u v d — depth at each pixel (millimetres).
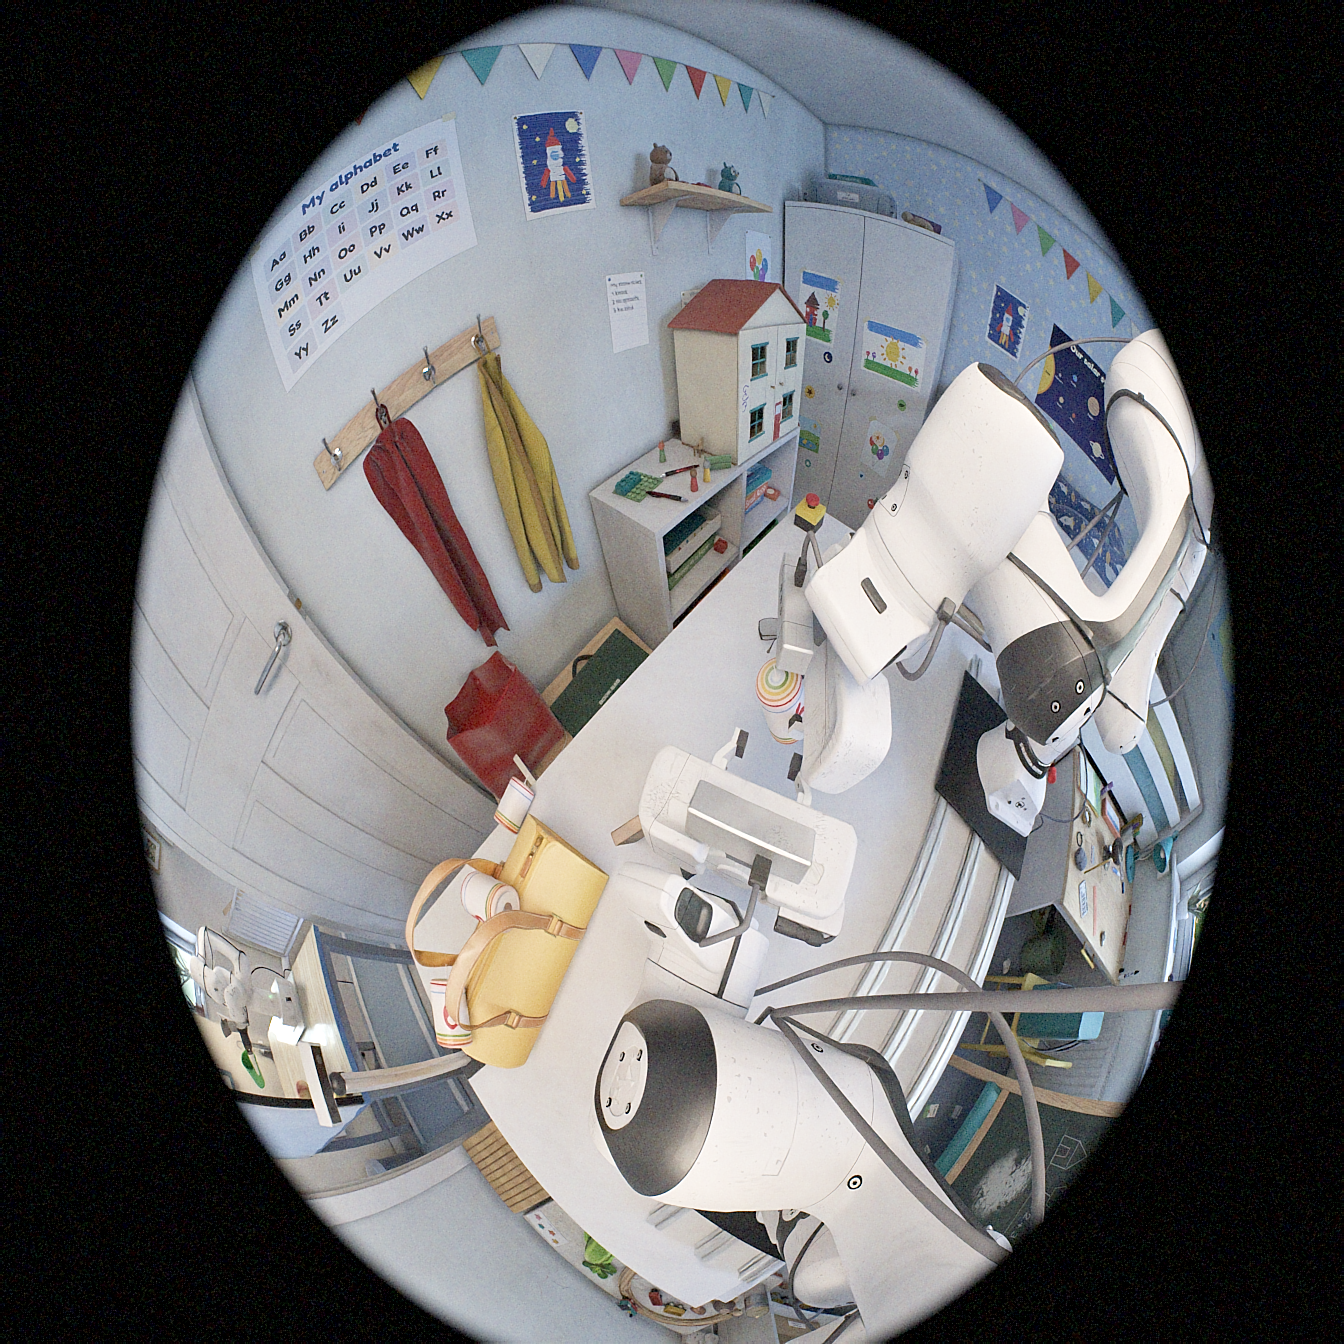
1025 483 86
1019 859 365
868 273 704
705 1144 68
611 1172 255
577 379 722
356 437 345
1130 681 112
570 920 390
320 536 364
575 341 649
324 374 210
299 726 386
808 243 768
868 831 491
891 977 372
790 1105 84
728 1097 82
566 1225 303
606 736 618
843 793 528
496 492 722
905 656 195
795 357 866
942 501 128
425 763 780
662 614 1048
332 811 521
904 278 612
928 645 650
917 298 632
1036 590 113
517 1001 317
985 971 321
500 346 516
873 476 1309
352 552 455
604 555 1128
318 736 443
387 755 652
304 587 364
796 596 248
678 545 1086
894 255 571
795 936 218
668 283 710
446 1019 235
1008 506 99
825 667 266
